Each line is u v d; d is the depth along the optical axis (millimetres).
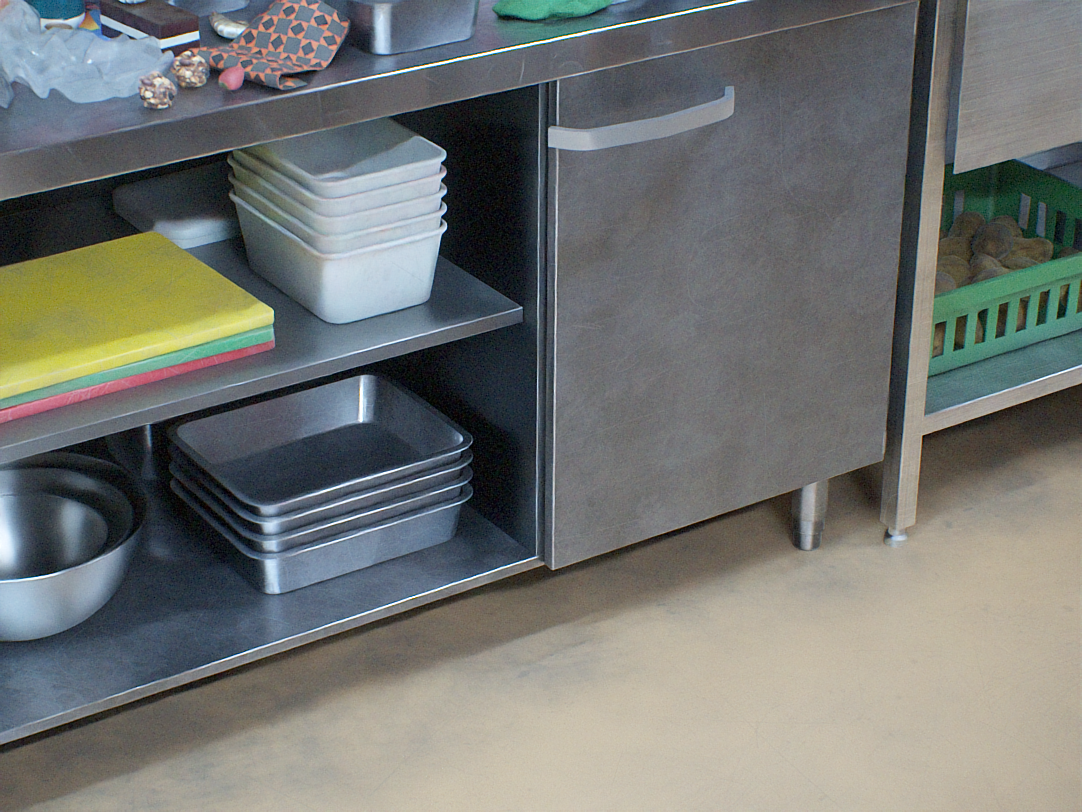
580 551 3223
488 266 3135
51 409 2831
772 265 3222
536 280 3047
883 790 3052
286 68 2718
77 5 2822
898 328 3439
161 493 3357
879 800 3034
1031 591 3470
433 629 3373
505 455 3216
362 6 2790
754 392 3290
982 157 3342
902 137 3265
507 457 3213
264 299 3102
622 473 3212
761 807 3020
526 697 3228
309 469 3261
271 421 3304
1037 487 3737
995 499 3703
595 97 2959
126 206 3308
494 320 3069
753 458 3335
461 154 3124
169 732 3152
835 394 3377
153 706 3204
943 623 3395
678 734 3156
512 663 3299
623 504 3234
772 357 3284
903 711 3205
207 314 2954
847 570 3518
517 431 3175
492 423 3224
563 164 2970
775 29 3048
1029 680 3271
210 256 3219
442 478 3192
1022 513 3666
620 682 3260
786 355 3297
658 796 3038
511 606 3426
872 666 3298
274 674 3272
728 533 3608
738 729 3166
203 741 3135
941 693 3242
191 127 2648
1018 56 3308
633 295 3109
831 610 3422
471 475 3217
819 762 3104
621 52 2930
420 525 3202
